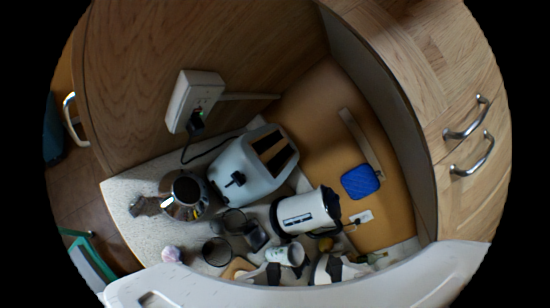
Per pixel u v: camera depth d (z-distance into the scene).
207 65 0.182
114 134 0.119
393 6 0.084
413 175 0.267
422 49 0.093
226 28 0.138
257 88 0.379
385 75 0.155
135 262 0.365
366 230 0.548
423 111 0.121
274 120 0.598
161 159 0.294
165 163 0.299
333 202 0.390
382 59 0.130
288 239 0.413
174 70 0.142
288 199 0.480
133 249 0.126
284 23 0.186
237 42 0.176
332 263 0.076
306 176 0.612
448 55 0.062
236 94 0.314
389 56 0.123
